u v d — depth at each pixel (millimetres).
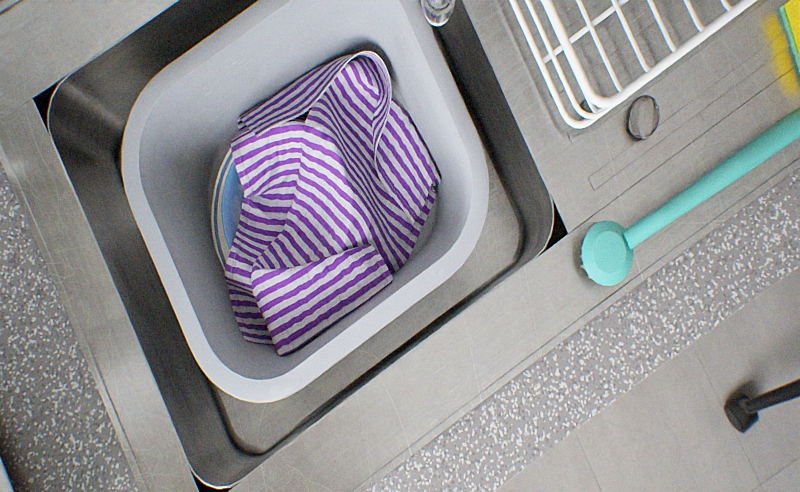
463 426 719
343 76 876
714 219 726
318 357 745
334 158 830
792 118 712
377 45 874
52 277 728
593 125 734
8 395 725
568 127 736
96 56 745
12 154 739
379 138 875
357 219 829
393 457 716
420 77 803
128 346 725
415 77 820
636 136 726
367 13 829
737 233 729
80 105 794
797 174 732
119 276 752
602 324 724
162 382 740
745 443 1610
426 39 766
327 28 847
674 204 688
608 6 743
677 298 725
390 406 719
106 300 728
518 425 719
